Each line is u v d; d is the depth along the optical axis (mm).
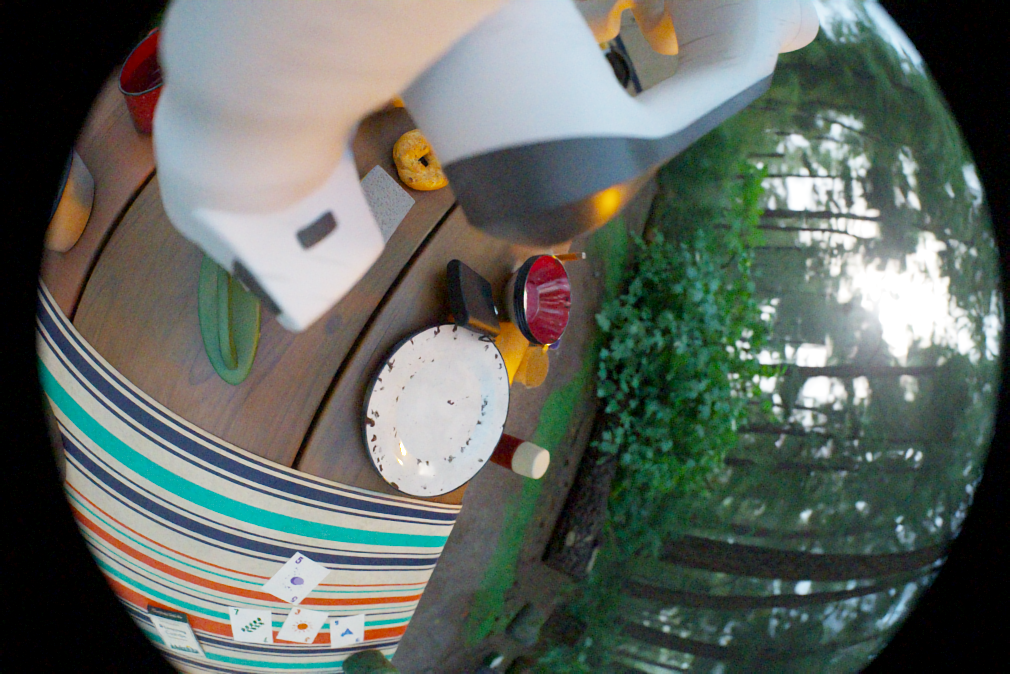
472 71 70
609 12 317
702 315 3430
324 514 242
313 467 241
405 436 332
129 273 77
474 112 81
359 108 51
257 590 141
